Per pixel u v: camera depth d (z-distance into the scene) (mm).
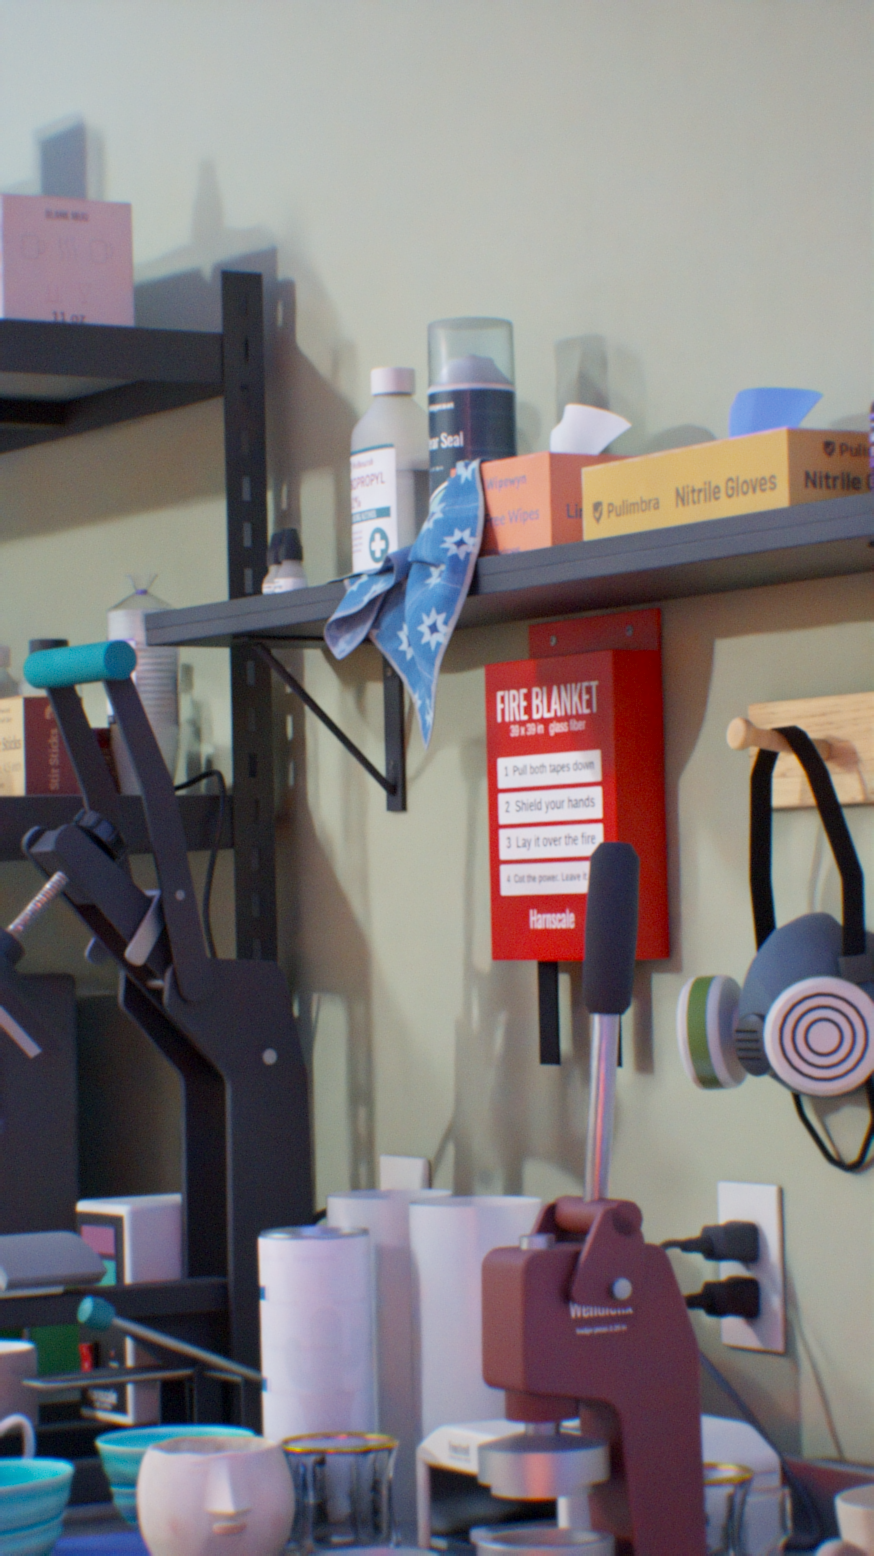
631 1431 2218
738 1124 2738
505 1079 2993
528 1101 2966
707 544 2493
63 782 3211
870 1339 2612
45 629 3667
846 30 2630
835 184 2641
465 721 3041
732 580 2647
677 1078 2800
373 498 2949
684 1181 2793
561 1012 2927
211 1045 2906
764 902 2658
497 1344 2210
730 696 2744
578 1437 2208
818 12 2656
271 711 3251
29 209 3224
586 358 2896
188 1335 2924
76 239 3245
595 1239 2201
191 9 3419
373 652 3159
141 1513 2443
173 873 2884
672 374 2803
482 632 3019
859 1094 2621
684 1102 2793
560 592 2712
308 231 3246
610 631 2864
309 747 3247
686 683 2789
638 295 2839
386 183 3139
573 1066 2914
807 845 2669
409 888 3112
